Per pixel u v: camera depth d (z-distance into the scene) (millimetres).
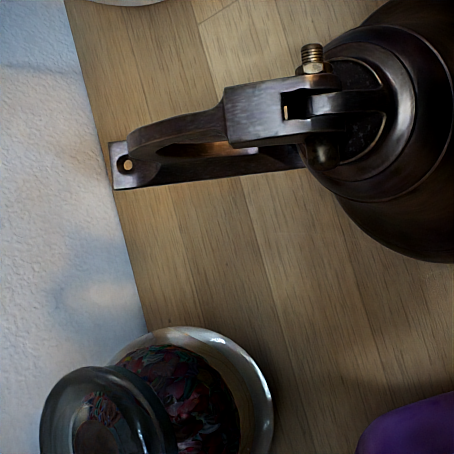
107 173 384
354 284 294
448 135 203
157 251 360
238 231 328
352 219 278
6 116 345
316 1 297
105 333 352
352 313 295
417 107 198
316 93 192
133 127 365
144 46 357
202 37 334
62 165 362
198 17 335
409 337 281
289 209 311
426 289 275
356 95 190
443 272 271
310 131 185
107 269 365
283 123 186
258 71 316
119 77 369
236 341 333
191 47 339
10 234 327
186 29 340
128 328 364
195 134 198
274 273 318
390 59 200
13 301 319
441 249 253
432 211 233
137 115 363
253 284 325
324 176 217
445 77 202
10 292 319
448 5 239
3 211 328
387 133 199
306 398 312
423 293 276
